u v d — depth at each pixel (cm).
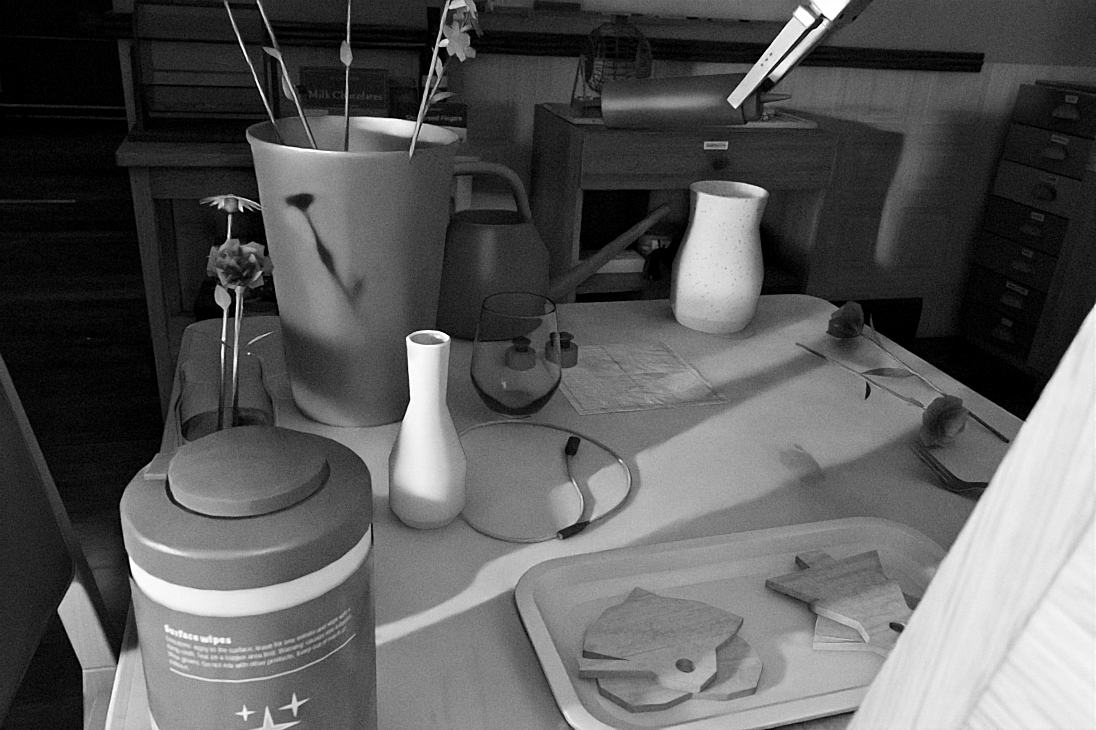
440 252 81.5
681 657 55.7
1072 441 17.3
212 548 36.6
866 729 20.2
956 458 85.6
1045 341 274.8
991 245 308.2
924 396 98.3
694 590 63.9
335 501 40.0
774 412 92.3
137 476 41.2
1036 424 18.1
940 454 86.1
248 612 37.8
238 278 56.6
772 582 63.4
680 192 273.1
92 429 229.2
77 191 444.0
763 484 78.8
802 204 247.4
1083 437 17.2
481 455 80.4
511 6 239.6
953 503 77.9
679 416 90.1
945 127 295.0
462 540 68.4
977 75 290.5
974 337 324.9
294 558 37.6
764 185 231.9
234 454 40.9
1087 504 16.8
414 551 66.7
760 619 61.4
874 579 64.4
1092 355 17.4
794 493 77.8
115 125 609.2
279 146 71.5
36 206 414.8
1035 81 297.7
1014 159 296.6
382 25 232.7
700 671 54.7
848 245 303.0
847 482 80.1
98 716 91.4
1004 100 297.3
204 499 37.9
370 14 232.1
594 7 246.1
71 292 316.9
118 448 221.4
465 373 96.4
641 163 219.8
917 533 69.2
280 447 41.8
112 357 269.6
